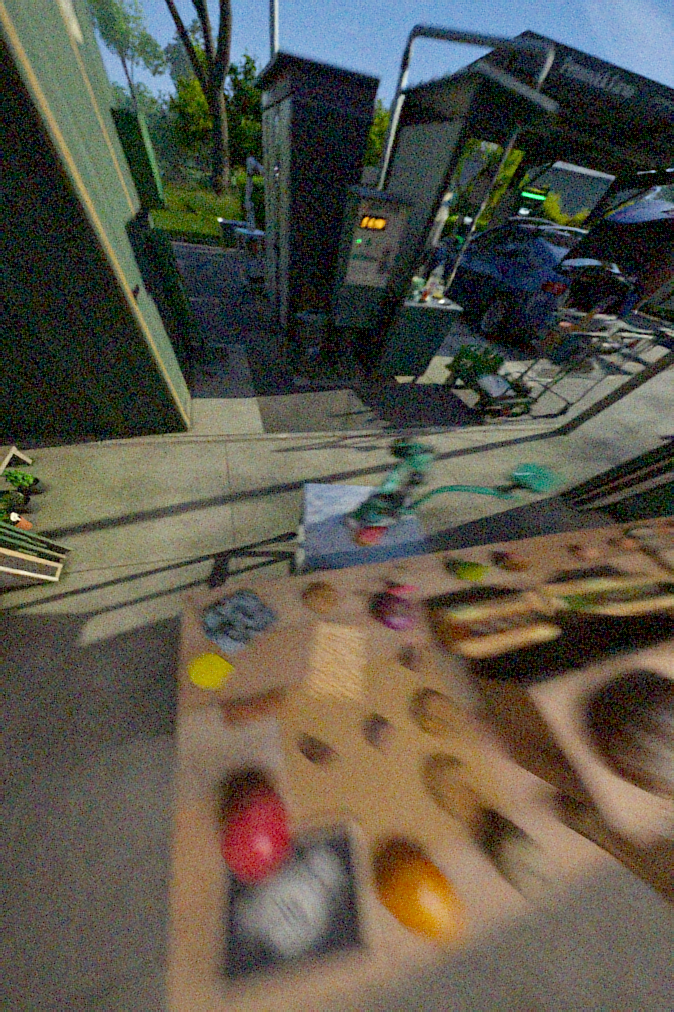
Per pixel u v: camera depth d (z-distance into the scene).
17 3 0.770
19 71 0.738
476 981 0.767
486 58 3.537
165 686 1.096
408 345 2.647
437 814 0.453
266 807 0.388
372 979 0.352
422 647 0.617
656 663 0.488
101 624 1.206
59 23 1.021
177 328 2.341
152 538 1.497
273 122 2.291
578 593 0.704
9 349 1.355
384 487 0.781
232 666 0.549
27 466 1.699
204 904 0.371
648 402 3.662
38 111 0.795
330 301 2.412
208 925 0.362
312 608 0.625
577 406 3.296
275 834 0.368
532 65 3.290
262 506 1.732
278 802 0.402
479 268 4.441
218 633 0.550
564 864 0.436
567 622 0.686
